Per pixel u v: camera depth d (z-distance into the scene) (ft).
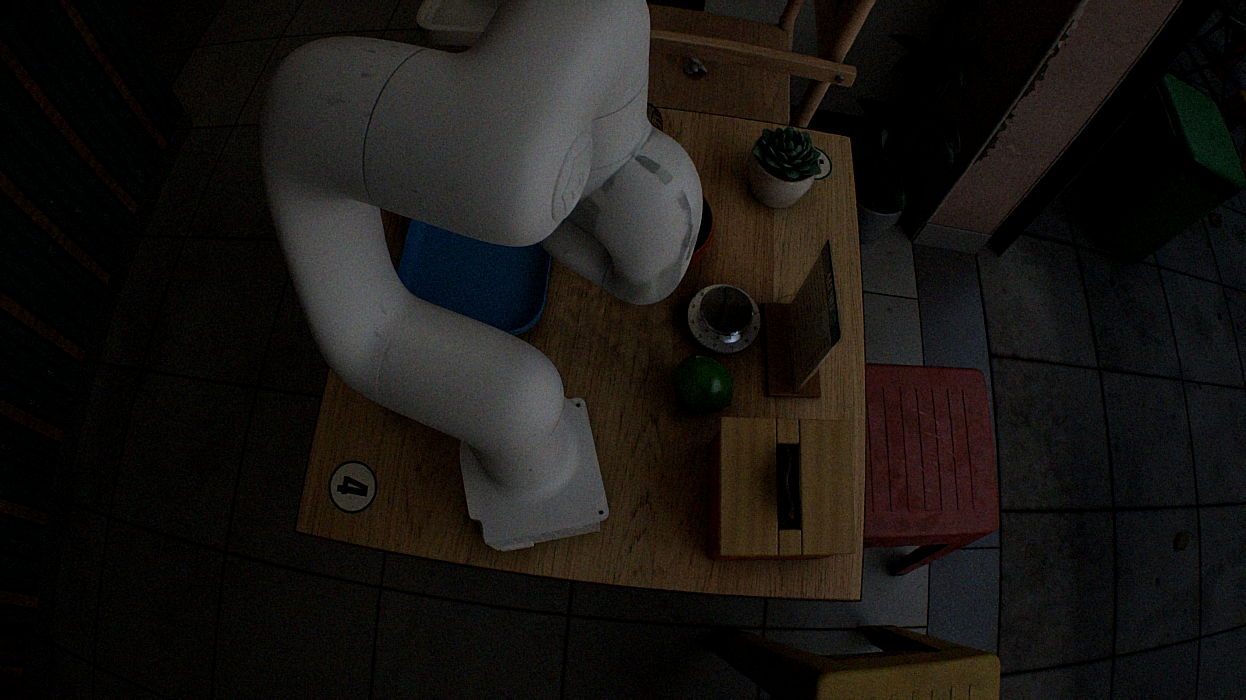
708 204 2.407
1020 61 3.549
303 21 6.159
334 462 2.183
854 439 2.319
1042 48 3.259
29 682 3.228
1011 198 4.649
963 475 3.204
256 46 6.016
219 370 4.685
